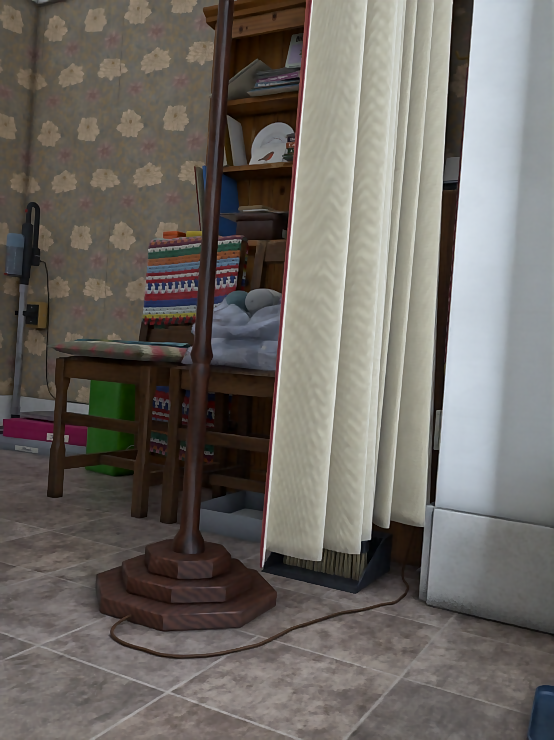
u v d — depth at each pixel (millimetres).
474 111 1420
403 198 1374
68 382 2197
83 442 2943
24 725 873
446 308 1682
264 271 2303
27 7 3554
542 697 1046
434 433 1542
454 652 1199
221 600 1274
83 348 2095
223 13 1339
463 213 1427
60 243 3510
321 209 1104
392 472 1363
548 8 1356
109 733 869
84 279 3429
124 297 3306
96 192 3401
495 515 1387
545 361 1347
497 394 1389
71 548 1652
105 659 1075
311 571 1594
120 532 1828
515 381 1373
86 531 1814
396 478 1437
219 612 1227
